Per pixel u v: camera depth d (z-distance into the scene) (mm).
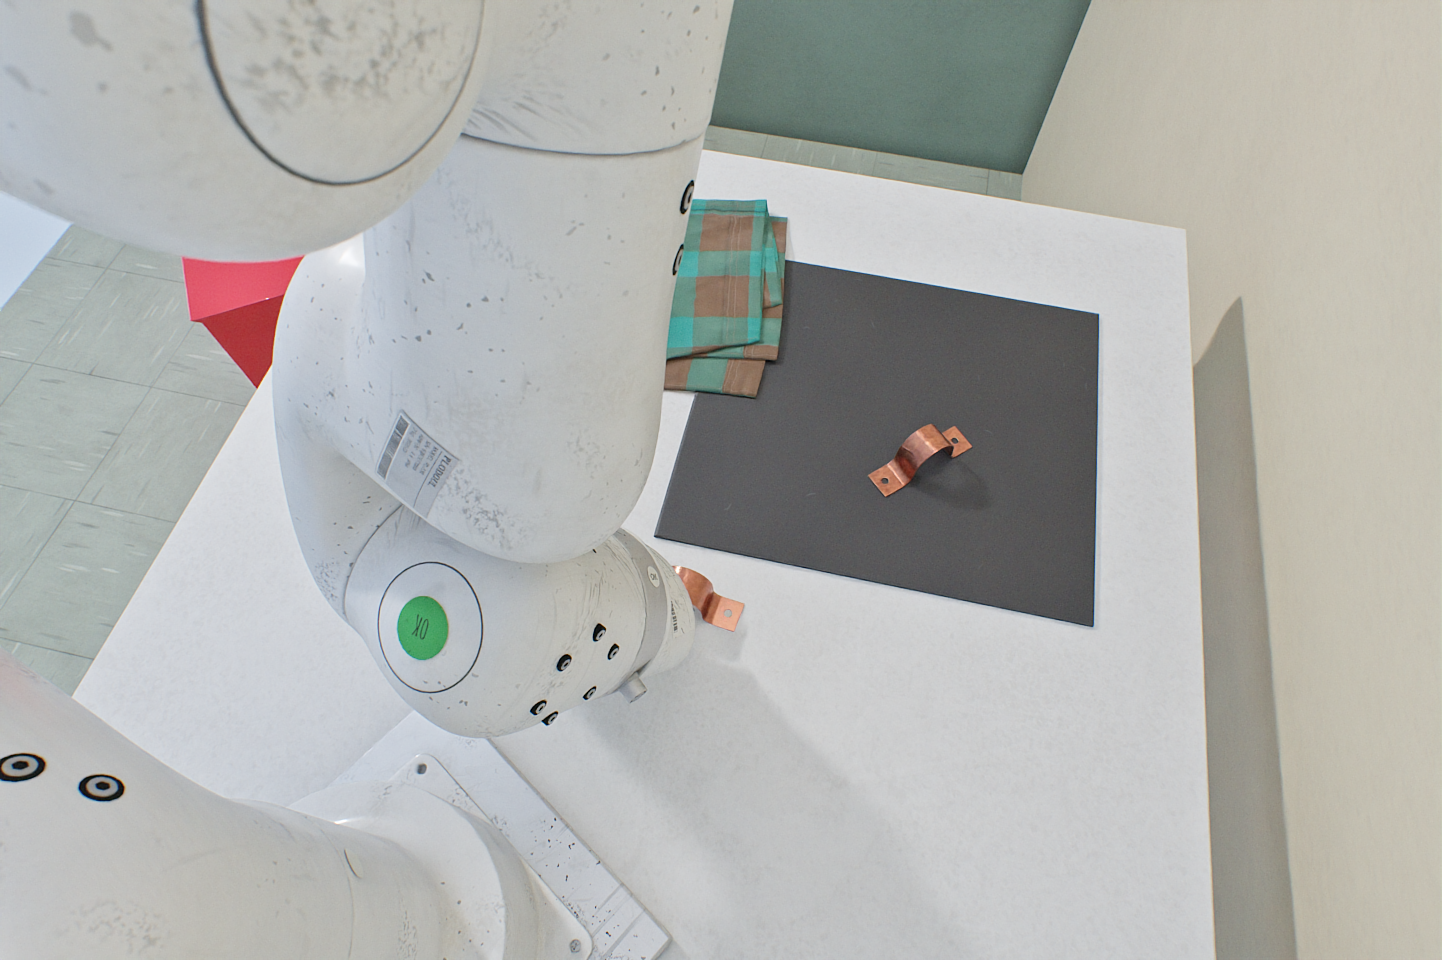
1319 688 464
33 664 1244
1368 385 475
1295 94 631
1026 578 493
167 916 168
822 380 560
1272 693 506
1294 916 448
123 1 80
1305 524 508
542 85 156
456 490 224
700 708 461
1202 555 630
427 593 278
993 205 641
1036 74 1537
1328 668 460
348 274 234
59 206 97
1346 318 509
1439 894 362
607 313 199
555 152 169
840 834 430
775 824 433
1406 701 400
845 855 426
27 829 164
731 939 408
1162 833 430
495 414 207
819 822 433
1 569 1316
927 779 443
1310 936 434
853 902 415
